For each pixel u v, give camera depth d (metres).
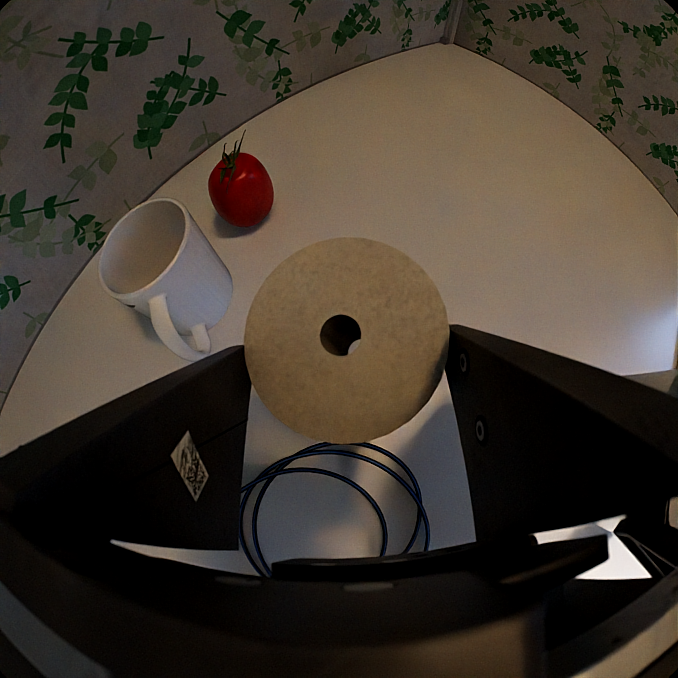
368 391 0.096
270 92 0.312
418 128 0.319
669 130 0.203
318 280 0.105
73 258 0.254
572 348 0.244
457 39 0.409
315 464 0.225
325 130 0.317
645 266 0.272
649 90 0.179
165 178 0.299
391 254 0.101
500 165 0.304
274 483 0.221
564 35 0.230
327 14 0.239
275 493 0.219
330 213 0.281
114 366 0.246
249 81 0.273
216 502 0.070
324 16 0.240
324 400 0.099
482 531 0.065
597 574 0.176
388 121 0.322
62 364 0.247
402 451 0.226
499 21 0.300
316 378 0.100
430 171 0.297
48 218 0.192
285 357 0.104
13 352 0.225
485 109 0.341
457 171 0.298
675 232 0.297
